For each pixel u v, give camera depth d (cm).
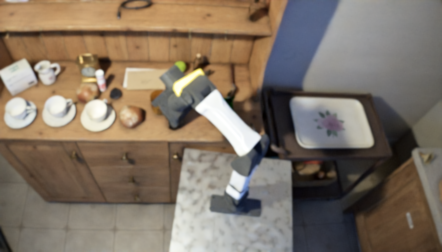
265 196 132.8
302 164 216.5
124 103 142.4
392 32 152.5
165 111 102.7
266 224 126.6
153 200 199.0
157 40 145.3
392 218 166.5
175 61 157.6
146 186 179.6
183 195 129.0
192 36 144.8
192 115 143.3
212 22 120.8
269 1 124.9
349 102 178.3
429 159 140.3
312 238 209.5
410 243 150.4
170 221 205.0
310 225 214.1
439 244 130.6
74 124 134.0
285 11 140.1
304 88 187.7
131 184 176.2
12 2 115.3
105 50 147.8
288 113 171.4
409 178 154.2
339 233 213.1
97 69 140.4
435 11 141.1
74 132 132.0
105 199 195.0
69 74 147.2
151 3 121.4
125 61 155.0
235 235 123.0
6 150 137.6
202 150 140.5
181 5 124.1
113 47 146.7
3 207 194.2
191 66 157.9
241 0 129.9
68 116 134.3
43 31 134.4
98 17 115.8
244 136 89.5
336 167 222.7
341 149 163.5
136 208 206.6
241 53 155.9
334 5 138.0
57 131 131.3
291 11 140.2
